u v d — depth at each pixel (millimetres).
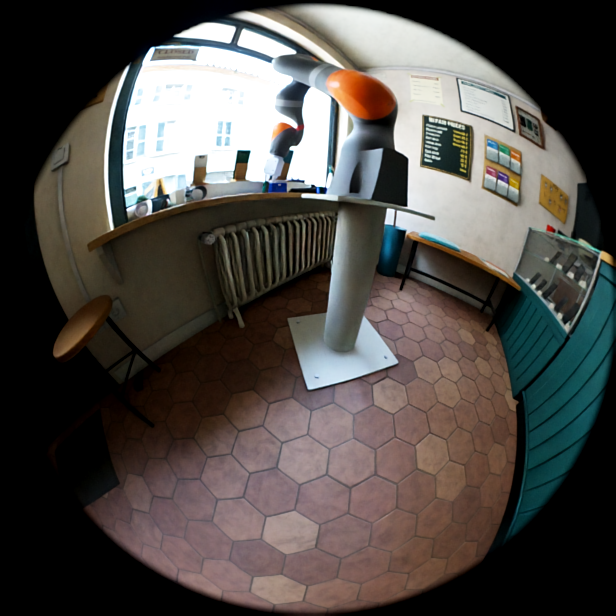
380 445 449
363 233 466
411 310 1095
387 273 1487
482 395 529
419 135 790
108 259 272
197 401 532
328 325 743
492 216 770
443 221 1110
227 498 271
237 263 724
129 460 224
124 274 415
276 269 944
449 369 689
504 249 807
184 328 749
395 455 410
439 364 720
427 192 1070
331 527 222
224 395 576
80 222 161
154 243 487
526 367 426
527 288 578
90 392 292
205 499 243
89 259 252
